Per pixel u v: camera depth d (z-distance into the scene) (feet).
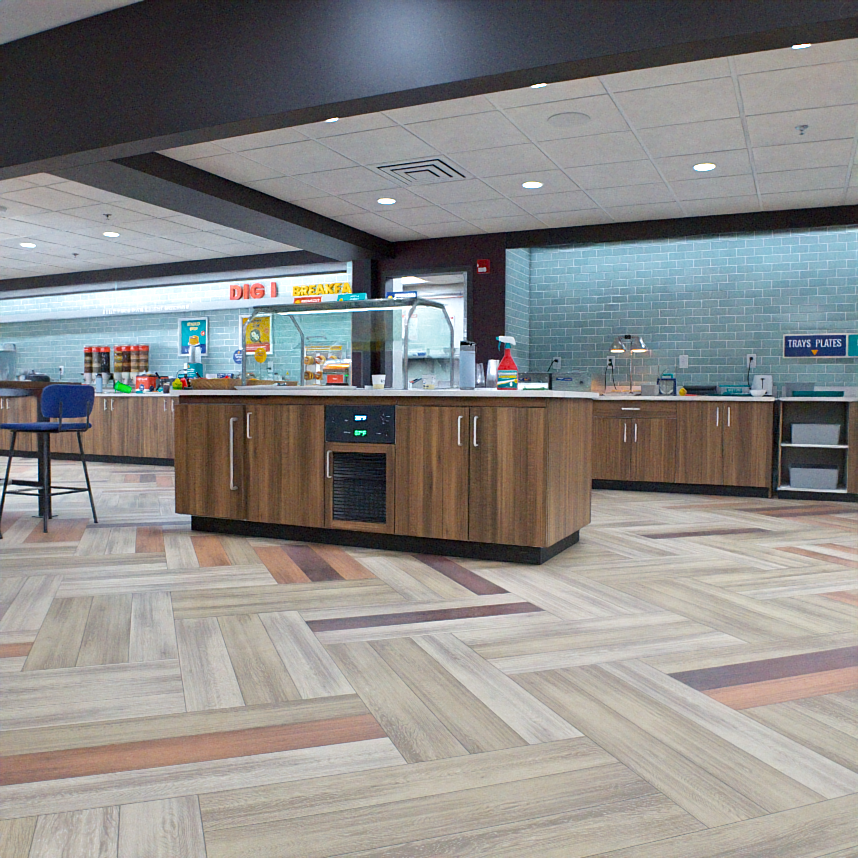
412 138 15.832
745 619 9.693
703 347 24.483
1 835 4.700
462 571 12.404
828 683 7.444
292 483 14.663
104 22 14.683
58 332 36.621
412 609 10.127
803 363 23.275
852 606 10.286
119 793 5.271
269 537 15.209
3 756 5.768
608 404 23.649
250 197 19.713
